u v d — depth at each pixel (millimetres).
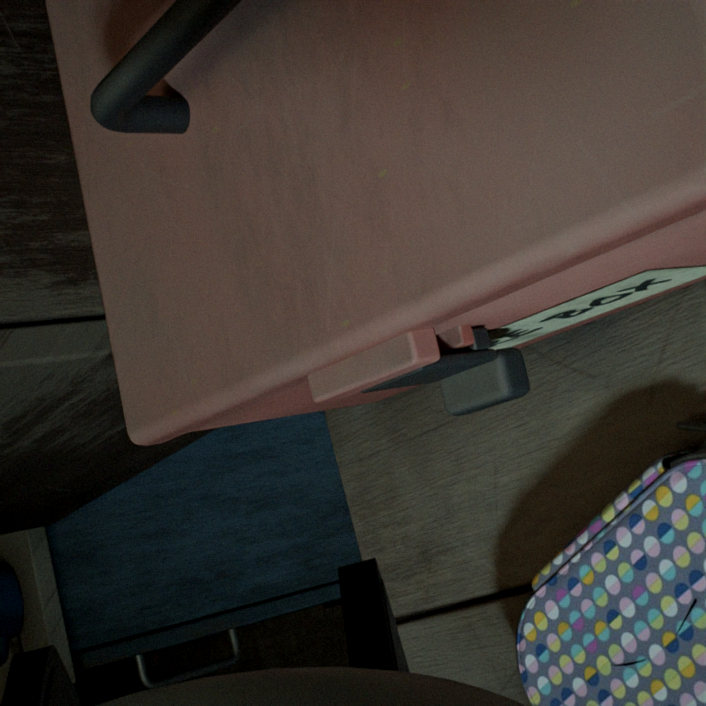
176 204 466
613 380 475
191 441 943
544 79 307
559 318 436
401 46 351
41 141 627
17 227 603
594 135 295
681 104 274
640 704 440
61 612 1203
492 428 533
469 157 332
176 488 1328
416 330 372
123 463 954
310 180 393
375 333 376
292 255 405
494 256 327
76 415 731
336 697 88
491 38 321
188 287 464
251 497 1379
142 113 439
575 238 305
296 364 411
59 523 1239
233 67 424
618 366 472
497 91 321
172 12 373
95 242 526
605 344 477
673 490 419
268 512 1385
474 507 547
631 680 442
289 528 1395
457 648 565
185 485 1335
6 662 1287
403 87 352
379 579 119
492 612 543
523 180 316
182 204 462
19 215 606
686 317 444
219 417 479
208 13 363
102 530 1263
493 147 324
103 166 514
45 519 1146
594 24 292
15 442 759
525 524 522
